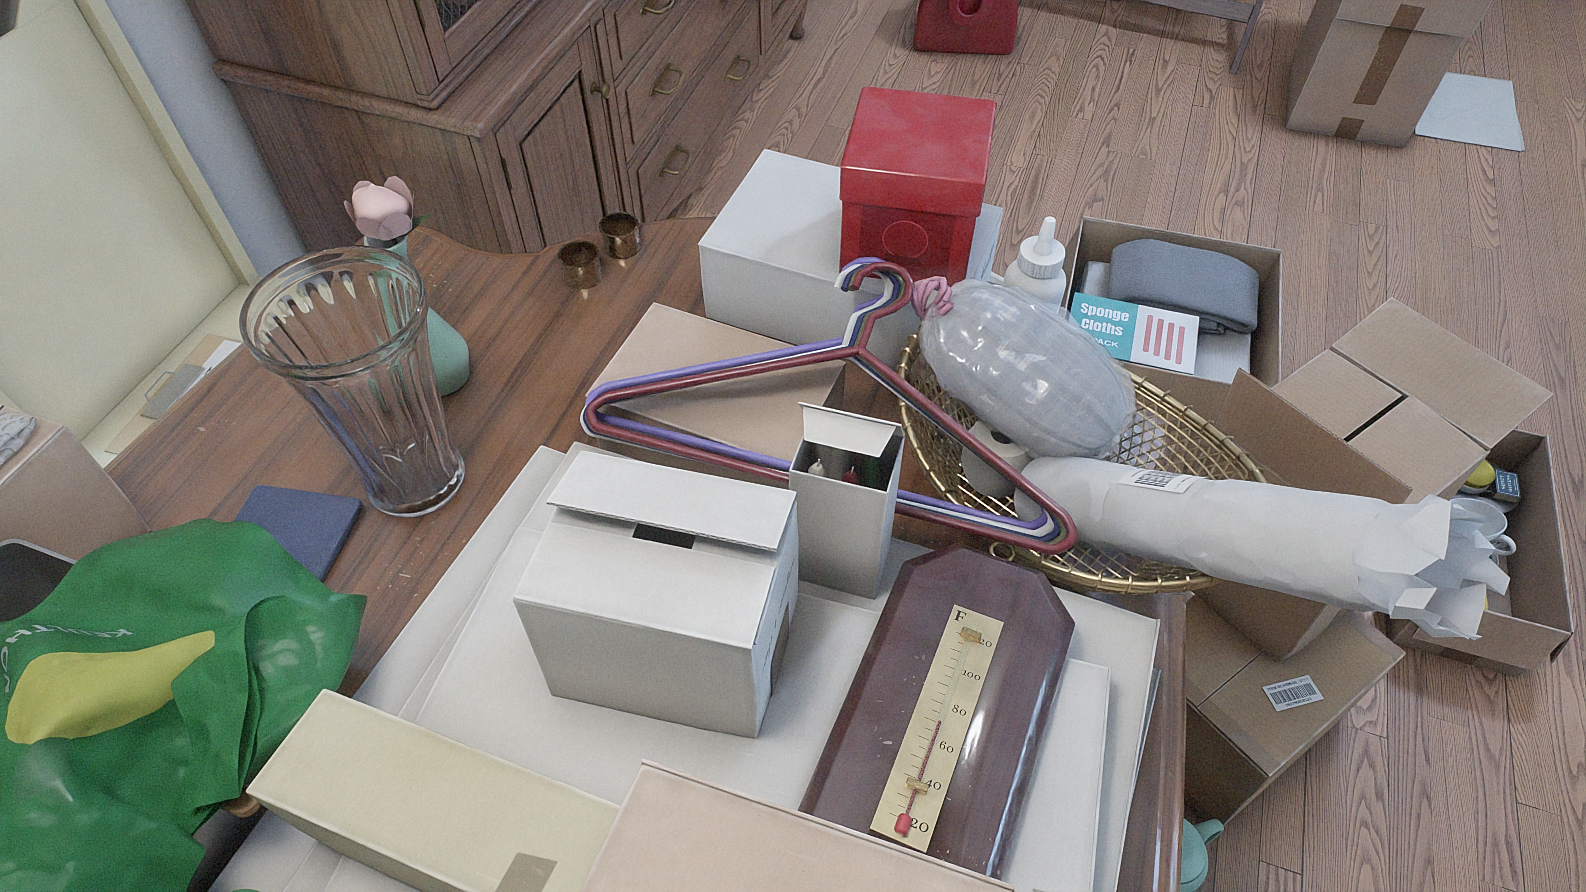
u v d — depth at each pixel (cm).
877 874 46.9
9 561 80.4
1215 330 165.1
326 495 97.1
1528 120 259.5
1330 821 153.3
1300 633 137.3
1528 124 258.5
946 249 96.6
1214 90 269.3
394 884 64.6
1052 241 94.0
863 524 72.8
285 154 166.9
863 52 281.9
